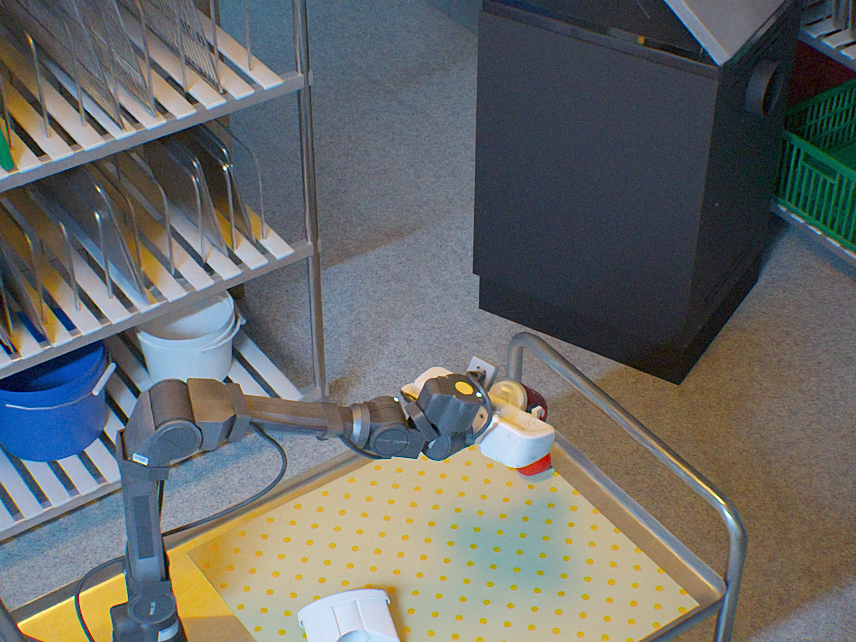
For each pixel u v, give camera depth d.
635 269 3.697
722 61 3.272
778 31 3.551
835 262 4.202
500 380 2.183
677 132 3.425
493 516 2.354
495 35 3.550
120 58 2.937
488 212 3.852
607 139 3.537
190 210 3.330
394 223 4.344
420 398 2.017
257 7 5.292
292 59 5.028
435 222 4.347
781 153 4.156
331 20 5.222
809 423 3.723
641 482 3.575
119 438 1.945
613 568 2.275
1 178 2.812
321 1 5.323
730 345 3.942
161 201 3.448
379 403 2.020
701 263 3.643
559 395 3.801
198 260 3.949
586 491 2.397
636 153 3.515
